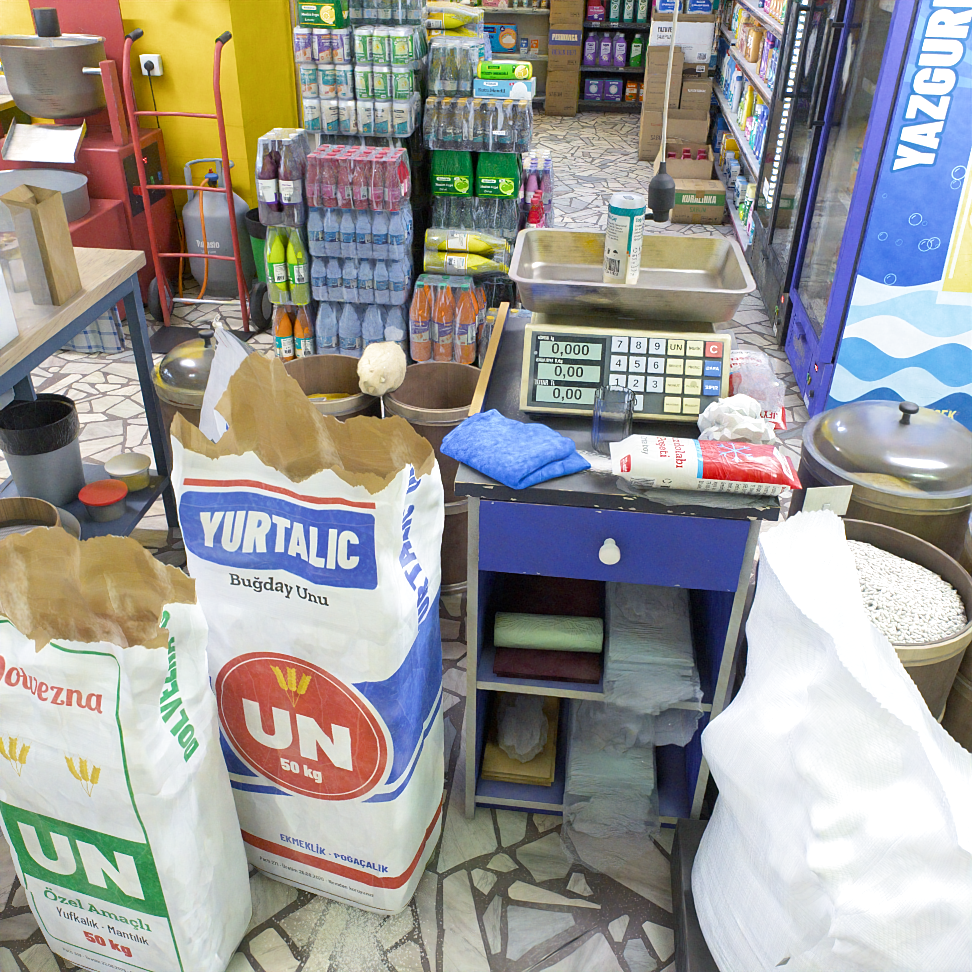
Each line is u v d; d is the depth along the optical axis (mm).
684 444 1429
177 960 1496
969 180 2839
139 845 1353
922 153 2816
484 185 3527
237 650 1463
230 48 4038
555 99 8023
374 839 1589
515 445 1491
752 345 3971
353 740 1479
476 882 1786
